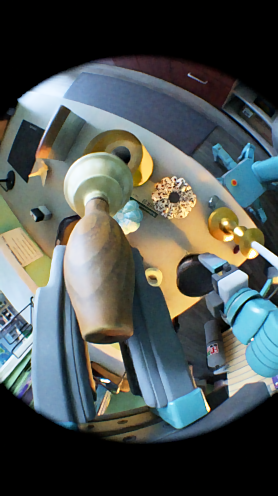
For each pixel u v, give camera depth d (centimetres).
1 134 31.6
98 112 26.8
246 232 17.4
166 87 72.1
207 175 28.9
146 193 33.9
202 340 169.6
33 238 48.9
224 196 29.7
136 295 5.1
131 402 129.4
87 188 9.7
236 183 75.5
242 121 63.8
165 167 30.5
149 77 68.6
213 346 115.8
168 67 45.5
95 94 83.8
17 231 44.5
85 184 9.7
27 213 45.2
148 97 80.3
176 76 52.7
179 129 90.0
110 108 90.5
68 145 30.8
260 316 11.8
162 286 42.3
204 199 31.3
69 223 31.8
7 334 296.2
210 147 90.8
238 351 105.3
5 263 27.6
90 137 30.5
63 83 76.7
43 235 46.6
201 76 41.7
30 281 29.2
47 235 46.0
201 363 197.1
